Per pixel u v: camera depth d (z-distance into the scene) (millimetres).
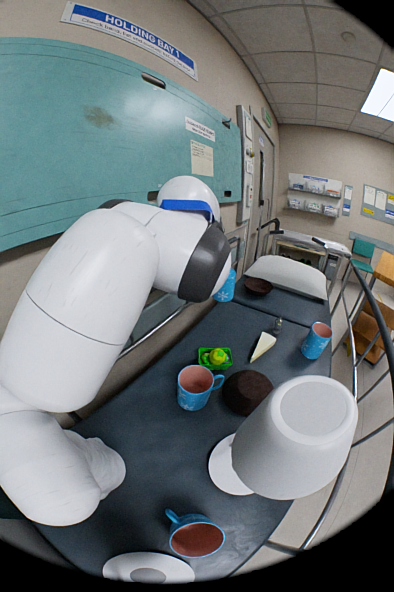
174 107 513
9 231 285
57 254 125
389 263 726
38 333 105
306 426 112
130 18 224
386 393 541
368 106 617
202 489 212
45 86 216
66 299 113
